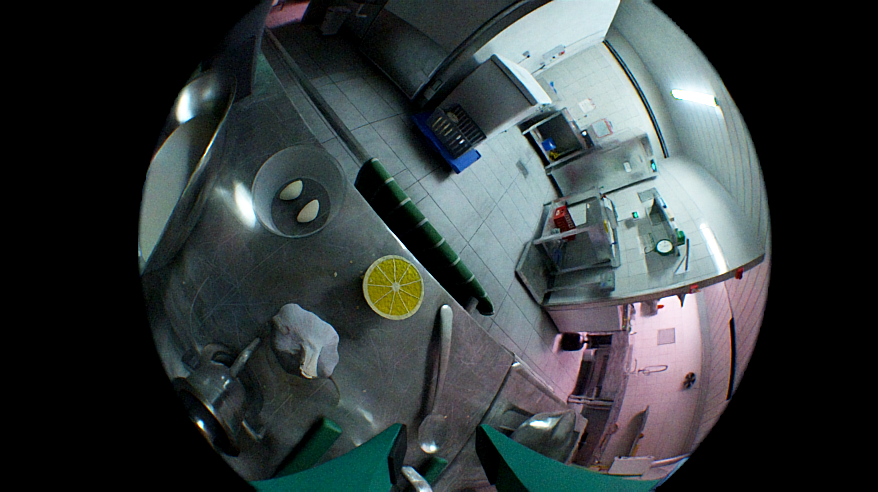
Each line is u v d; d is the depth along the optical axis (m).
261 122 0.113
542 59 1.640
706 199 0.864
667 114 1.337
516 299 1.768
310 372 0.073
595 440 1.521
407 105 1.452
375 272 0.152
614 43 1.079
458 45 0.922
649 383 1.628
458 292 0.294
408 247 0.284
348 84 1.099
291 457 0.054
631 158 1.958
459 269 0.262
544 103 1.368
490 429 0.058
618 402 1.837
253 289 0.103
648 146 1.649
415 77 1.260
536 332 1.892
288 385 0.098
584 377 2.810
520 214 2.139
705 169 0.933
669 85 0.766
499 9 0.573
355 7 0.719
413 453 0.140
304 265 0.139
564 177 2.863
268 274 0.116
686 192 1.217
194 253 0.060
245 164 0.105
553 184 3.223
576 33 0.930
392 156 1.261
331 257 0.157
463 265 0.267
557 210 2.395
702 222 0.862
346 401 0.127
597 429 1.693
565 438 0.239
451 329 0.210
